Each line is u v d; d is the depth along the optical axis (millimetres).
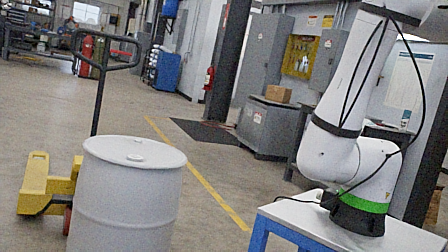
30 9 15157
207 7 9321
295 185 4474
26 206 2393
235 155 5255
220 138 6088
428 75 3629
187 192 3534
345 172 1008
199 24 9698
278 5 6123
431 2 880
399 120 3864
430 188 3594
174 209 1814
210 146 5456
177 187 1797
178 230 2769
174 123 6510
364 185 1066
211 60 9444
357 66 883
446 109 3422
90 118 5572
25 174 2965
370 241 1046
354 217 1086
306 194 1332
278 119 5210
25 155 3579
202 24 9496
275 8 6366
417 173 3589
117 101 7419
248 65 6402
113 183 1633
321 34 4954
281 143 5318
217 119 7590
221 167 4552
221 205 3402
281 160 5410
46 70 9582
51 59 12384
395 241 1084
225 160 4895
